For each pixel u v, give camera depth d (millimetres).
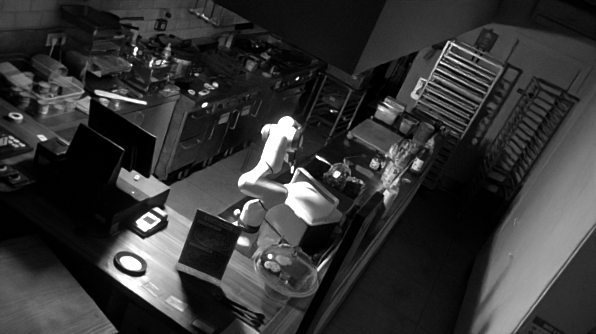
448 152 6511
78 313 2140
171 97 4210
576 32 5899
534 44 6254
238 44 5962
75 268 2425
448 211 6735
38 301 2116
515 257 3757
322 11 1947
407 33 2441
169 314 2248
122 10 4171
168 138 4486
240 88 4914
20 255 2279
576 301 2561
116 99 3808
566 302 2581
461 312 4617
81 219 2536
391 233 5654
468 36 6520
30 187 2590
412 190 4735
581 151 3657
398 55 2522
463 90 6245
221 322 2321
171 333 2303
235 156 5820
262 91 5440
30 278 2197
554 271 2661
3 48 3377
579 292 2545
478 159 6969
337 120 6779
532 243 3493
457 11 3455
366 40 1913
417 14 2417
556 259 2748
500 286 3687
